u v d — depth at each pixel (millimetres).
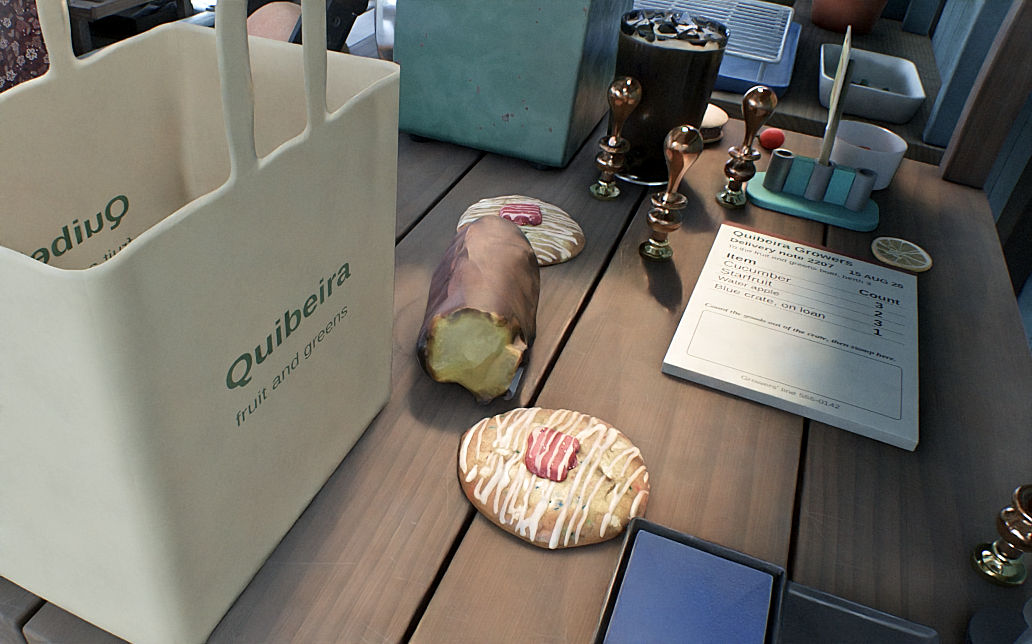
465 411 461
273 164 278
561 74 658
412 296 552
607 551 387
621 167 663
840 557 391
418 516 398
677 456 441
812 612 361
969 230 681
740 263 594
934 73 1114
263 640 340
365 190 352
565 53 648
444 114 717
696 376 491
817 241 645
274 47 371
